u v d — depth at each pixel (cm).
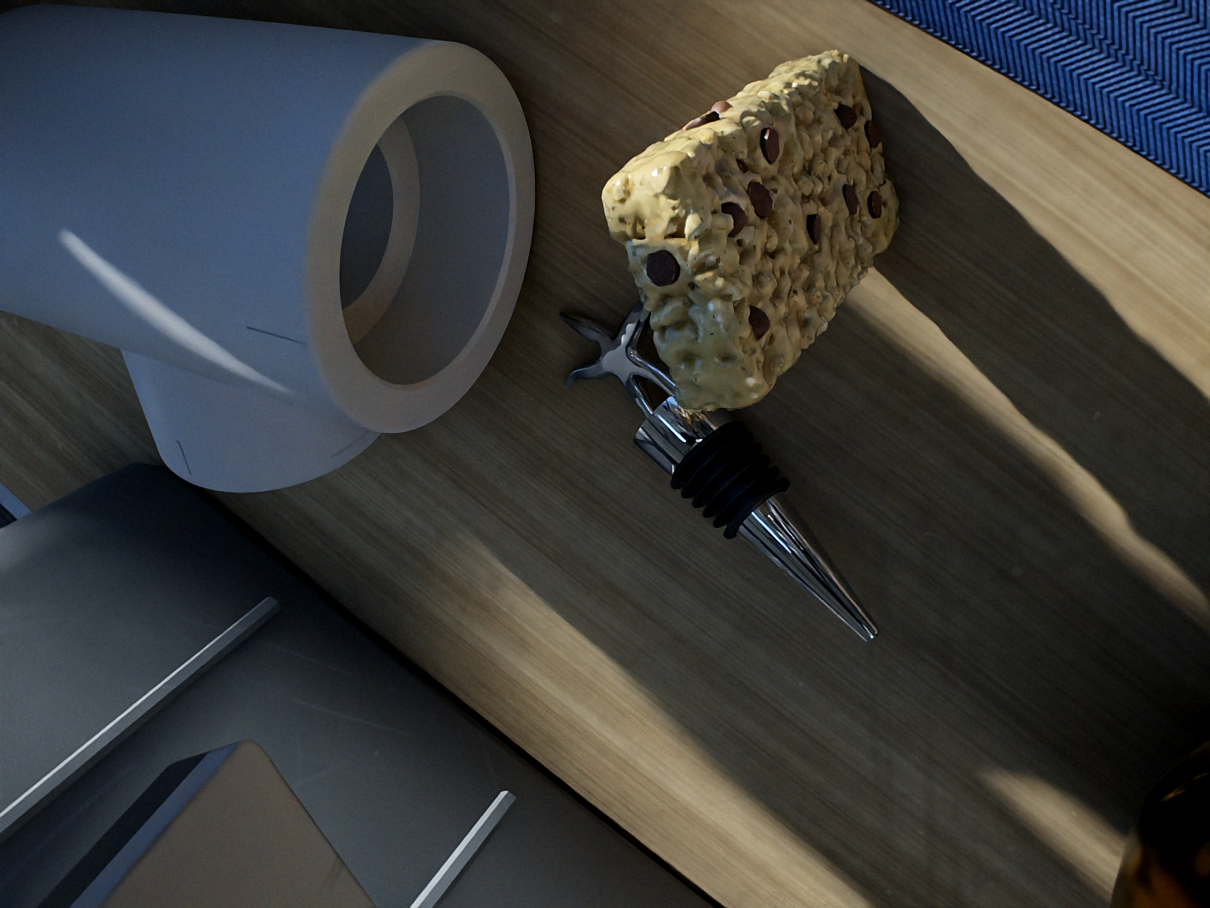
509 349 30.4
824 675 30.6
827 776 32.5
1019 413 24.2
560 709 36.9
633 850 37.9
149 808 7.4
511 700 38.0
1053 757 28.2
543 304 29.1
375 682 38.0
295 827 8.1
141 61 23.3
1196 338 21.5
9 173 24.1
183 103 22.2
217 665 35.8
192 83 22.4
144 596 36.3
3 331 42.8
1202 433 22.3
